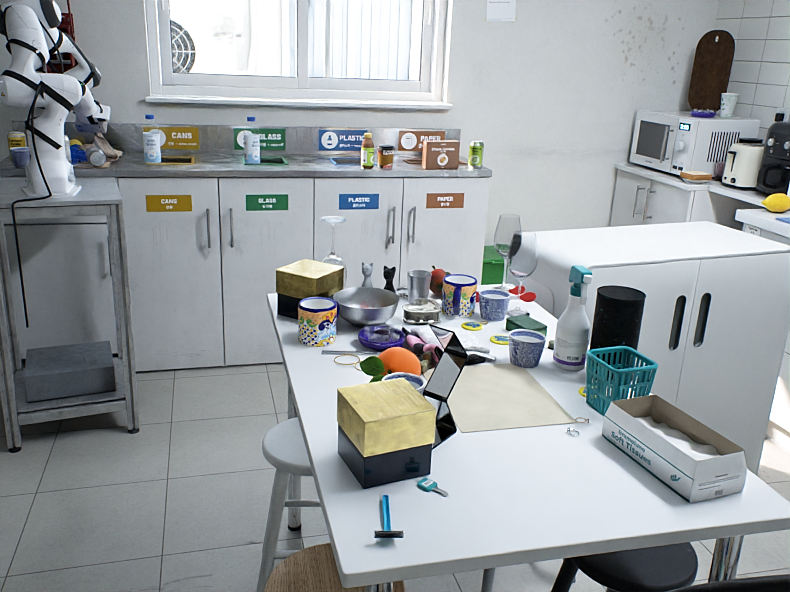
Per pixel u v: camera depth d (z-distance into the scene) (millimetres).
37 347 3149
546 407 1514
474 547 1087
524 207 4016
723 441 1285
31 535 2230
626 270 2079
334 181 3234
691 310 2219
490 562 1078
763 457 2834
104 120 3068
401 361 1495
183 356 3316
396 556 1061
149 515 2337
